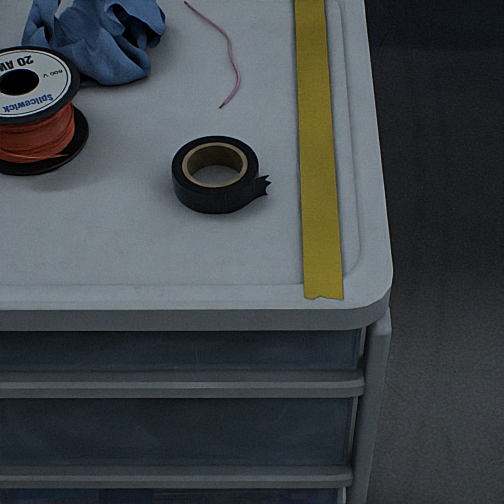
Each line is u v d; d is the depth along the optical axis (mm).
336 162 718
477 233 1825
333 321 642
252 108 757
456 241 1813
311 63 784
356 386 700
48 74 707
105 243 670
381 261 652
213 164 717
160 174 712
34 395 708
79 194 700
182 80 779
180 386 701
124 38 764
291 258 660
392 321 1697
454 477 1506
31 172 711
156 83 777
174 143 733
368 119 742
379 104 2057
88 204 694
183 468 804
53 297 636
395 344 1666
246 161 693
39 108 683
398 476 1509
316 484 803
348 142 732
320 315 638
